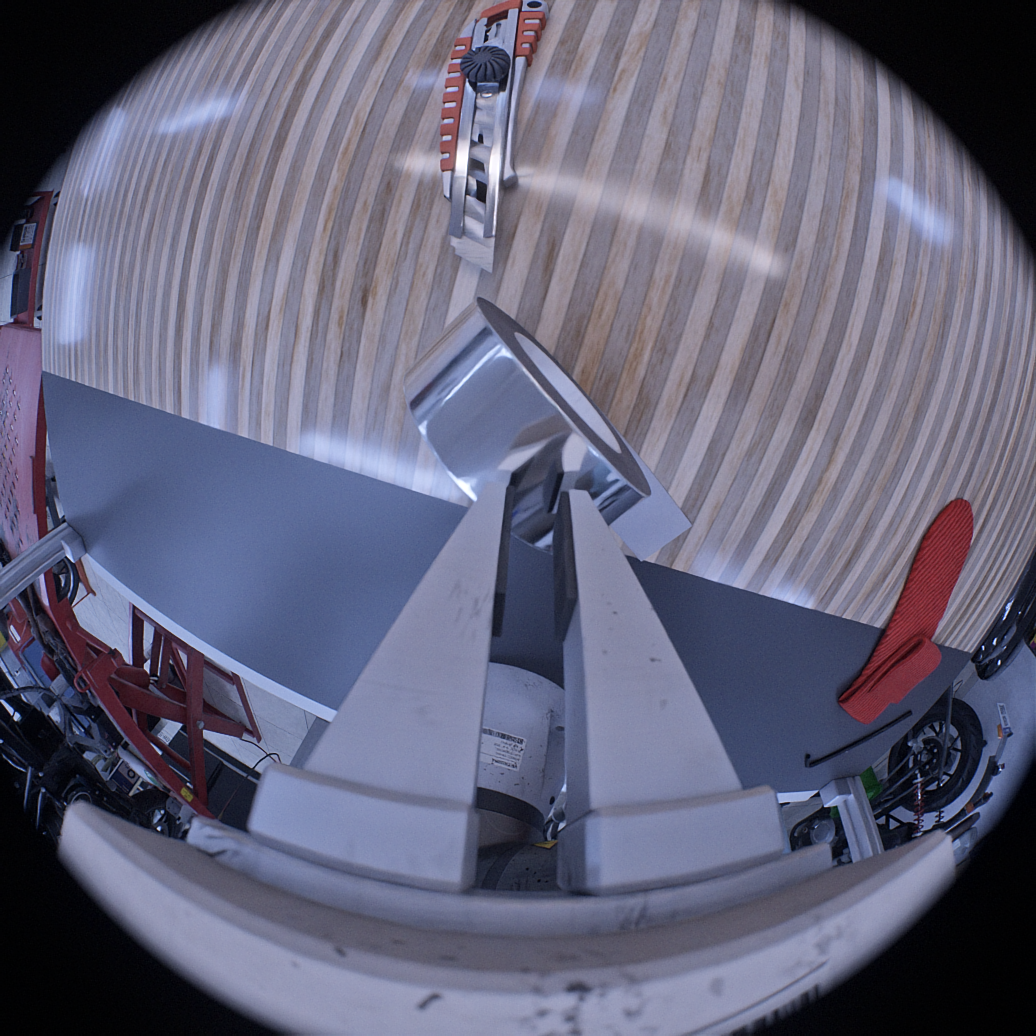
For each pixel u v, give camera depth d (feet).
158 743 4.503
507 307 0.517
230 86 0.325
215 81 0.309
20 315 2.654
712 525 0.611
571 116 0.375
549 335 0.526
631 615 0.217
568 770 0.186
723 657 0.736
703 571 0.648
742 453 0.554
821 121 0.282
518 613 0.746
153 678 4.272
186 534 0.815
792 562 0.617
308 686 0.983
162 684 4.390
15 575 0.643
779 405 0.513
